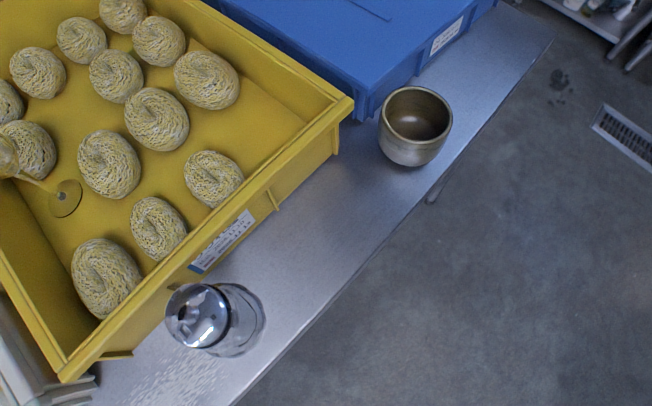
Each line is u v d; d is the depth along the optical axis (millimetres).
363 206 422
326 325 1121
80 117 469
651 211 1249
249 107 465
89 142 400
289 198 427
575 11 1536
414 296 1153
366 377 1056
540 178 1310
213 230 306
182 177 427
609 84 1503
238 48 423
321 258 399
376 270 1188
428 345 1091
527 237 1221
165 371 350
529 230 1231
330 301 384
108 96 449
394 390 1039
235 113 461
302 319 374
